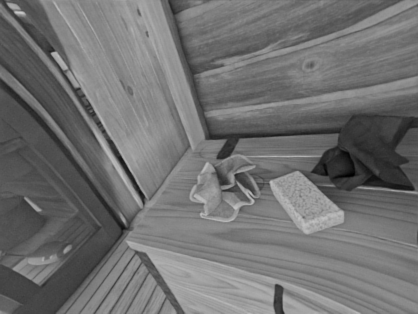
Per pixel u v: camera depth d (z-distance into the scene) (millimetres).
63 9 1280
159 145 1925
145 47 1812
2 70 1066
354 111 579
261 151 578
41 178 1664
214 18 583
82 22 1353
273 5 520
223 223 416
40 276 1516
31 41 1156
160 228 453
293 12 512
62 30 1256
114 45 1534
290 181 416
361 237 329
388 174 378
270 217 397
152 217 488
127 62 1630
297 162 500
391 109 554
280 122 673
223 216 427
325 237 340
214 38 606
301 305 325
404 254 309
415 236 324
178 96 720
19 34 1142
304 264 316
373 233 331
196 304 516
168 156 2038
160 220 473
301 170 475
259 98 660
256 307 393
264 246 354
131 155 1631
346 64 532
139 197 1759
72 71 1272
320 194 371
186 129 829
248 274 332
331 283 293
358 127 418
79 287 1336
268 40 562
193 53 653
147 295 1157
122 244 1499
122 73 1583
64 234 1781
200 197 464
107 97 1462
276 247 347
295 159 511
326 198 361
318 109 611
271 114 673
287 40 550
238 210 430
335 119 606
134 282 1240
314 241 339
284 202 388
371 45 505
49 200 1888
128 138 1610
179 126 2222
